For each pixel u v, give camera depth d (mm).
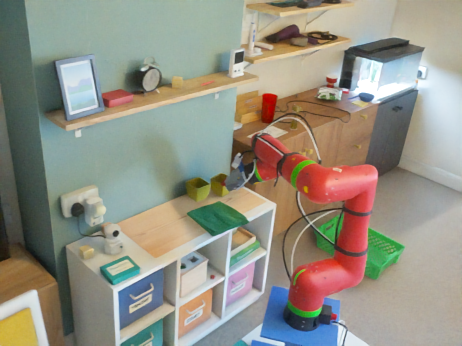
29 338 1278
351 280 1900
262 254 2471
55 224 1923
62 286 2073
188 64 2099
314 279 1830
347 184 1700
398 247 3023
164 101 1880
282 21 2910
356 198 1783
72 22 1652
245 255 2408
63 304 2117
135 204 2195
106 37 1766
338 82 3645
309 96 3243
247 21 2647
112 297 1800
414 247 3187
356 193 1732
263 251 2482
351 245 1857
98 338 2021
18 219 2145
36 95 1660
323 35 3004
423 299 2755
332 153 3066
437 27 3651
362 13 3513
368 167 1775
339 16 3319
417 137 4016
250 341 2395
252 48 2507
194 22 2033
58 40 1641
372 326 2546
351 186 1707
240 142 2554
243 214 2269
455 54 3616
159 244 2027
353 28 3505
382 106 3459
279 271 2881
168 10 1915
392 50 3434
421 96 3891
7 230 2127
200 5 2021
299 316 1897
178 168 2307
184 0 1952
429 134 3936
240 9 2195
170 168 2268
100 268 1832
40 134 1730
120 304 1902
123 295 1895
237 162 2165
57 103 1728
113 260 1918
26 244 2202
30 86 1671
